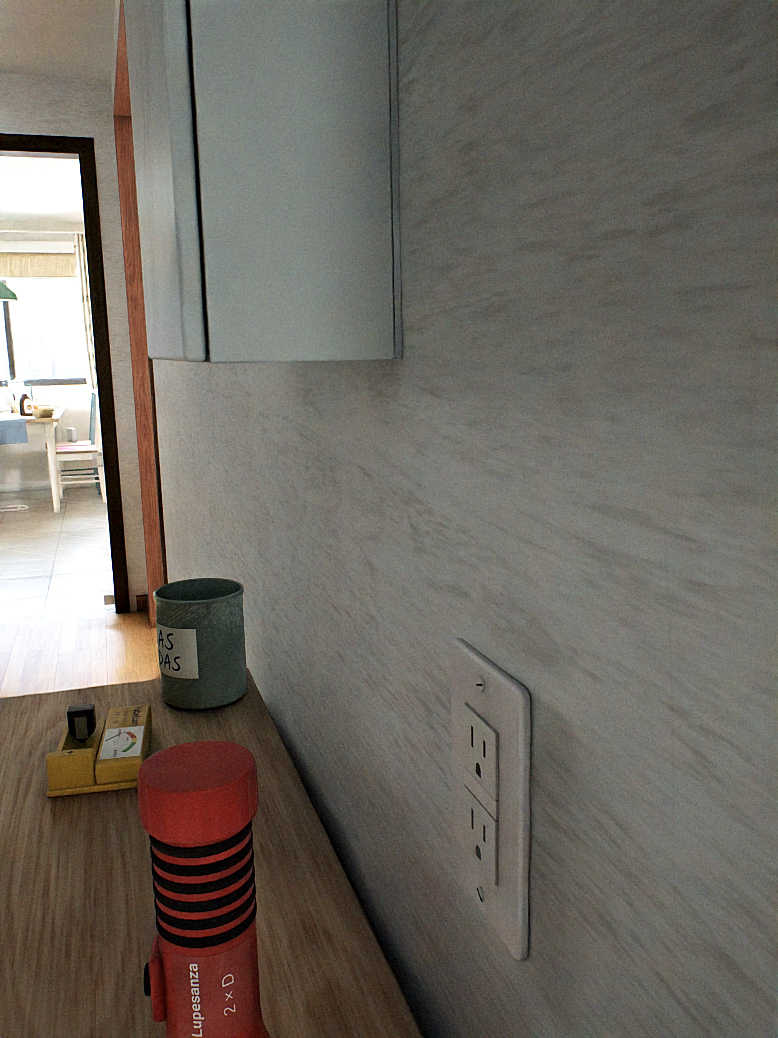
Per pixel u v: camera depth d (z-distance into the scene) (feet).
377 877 1.884
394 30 1.373
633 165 0.813
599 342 0.891
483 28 1.087
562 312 0.956
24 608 14.430
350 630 1.942
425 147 1.300
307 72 1.345
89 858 2.036
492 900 1.228
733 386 0.707
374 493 1.686
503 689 1.137
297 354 1.414
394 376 1.518
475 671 1.223
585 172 0.891
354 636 1.913
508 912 1.177
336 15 1.343
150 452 12.809
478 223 1.144
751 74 0.662
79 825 2.180
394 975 1.639
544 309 0.994
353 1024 1.519
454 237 1.223
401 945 1.747
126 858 2.033
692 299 0.747
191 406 5.008
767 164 0.653
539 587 1.058
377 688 1.771
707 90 0.709
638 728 0.876
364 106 1.379
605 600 0.917
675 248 0.764
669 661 0.818
